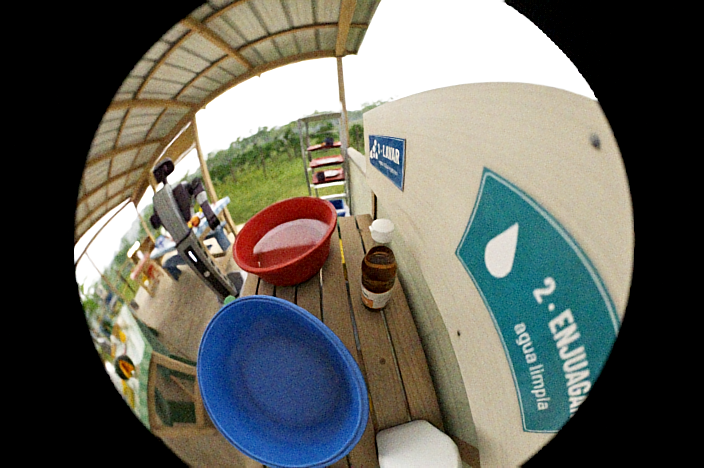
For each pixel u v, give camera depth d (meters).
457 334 0.133
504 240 0.074
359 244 0.553
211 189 1.433
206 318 0.826
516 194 0.053
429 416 0.105
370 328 0.325
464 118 0.075
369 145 0.421
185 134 0.590
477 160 0.086
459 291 0.145
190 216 0.478
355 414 0.094
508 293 0.066
